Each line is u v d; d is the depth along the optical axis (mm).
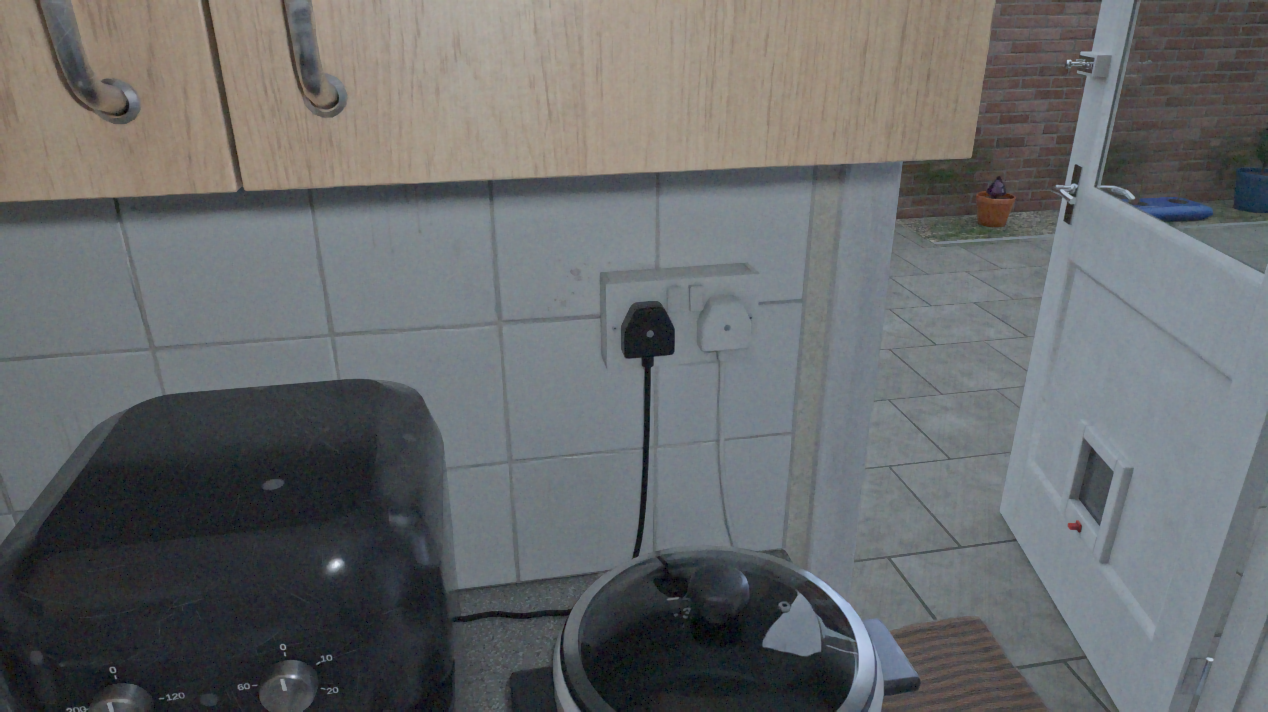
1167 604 1739
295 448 593
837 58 456
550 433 872
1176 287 1726
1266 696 1556
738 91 453
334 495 539
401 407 662
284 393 671
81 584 476
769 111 461
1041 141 5785
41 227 704
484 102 430
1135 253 1882
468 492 881
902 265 4883
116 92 385
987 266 4865
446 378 826
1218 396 1613
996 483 2792
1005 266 4857
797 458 951
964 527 2573
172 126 407
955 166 5735
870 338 895
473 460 867
